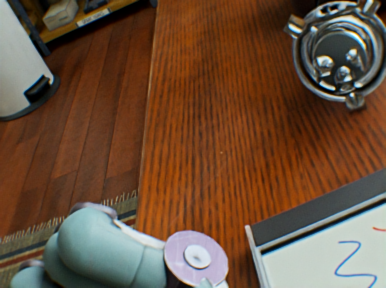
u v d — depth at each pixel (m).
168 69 0.356
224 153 0.264
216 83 0.317
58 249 0.117
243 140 0.266
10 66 2.609
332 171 0.224
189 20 0.403
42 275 0.135
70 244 0.114
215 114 0.293
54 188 2.059
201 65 0.341
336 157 0.229
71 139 2.296
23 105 2.707
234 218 0.228
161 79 0.350
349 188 0.199
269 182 0.236
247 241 0.215
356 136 0.234
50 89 2.769
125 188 1.866
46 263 0.128
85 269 0.115
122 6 3.061
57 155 2.243
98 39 3.061
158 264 0.115
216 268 0.118
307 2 0.307
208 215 0.236
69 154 2.206
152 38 2.744
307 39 0.246
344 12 0.233
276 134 0.258
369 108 0.244
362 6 0.231
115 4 3.053
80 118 2.407
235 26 0.364
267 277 0.188
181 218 0.242
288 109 0.269
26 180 2.197
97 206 0.122
